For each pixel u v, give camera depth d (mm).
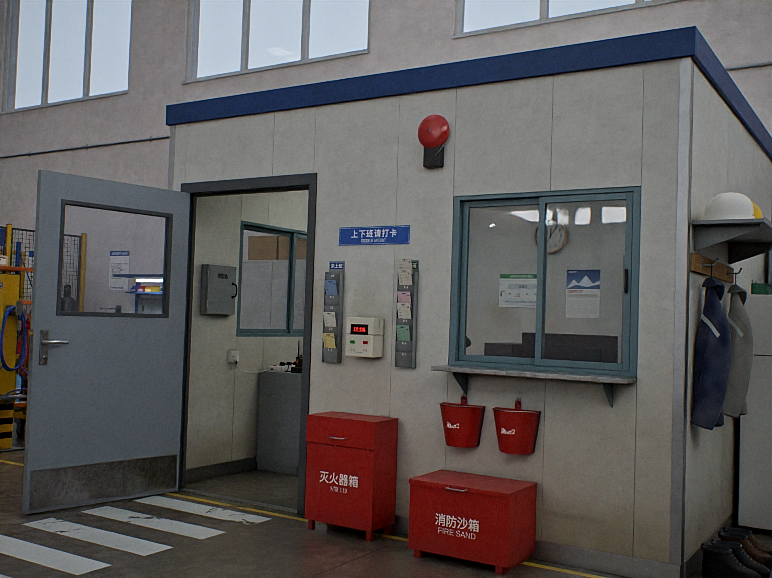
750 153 5634
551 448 4351
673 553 4003
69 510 5084
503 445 4375
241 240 6488
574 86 4377
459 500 4206
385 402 4899
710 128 4493
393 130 4958
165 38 10332
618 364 4198
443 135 4708
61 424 5081
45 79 11640
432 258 4778
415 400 4793
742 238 4671
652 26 7166
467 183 4682
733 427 5180
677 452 4015
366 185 5041
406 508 4791
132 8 10678
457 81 4716
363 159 5062
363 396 4982
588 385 4263
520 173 4515
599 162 4287
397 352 4818
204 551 4307
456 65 4724
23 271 10268
